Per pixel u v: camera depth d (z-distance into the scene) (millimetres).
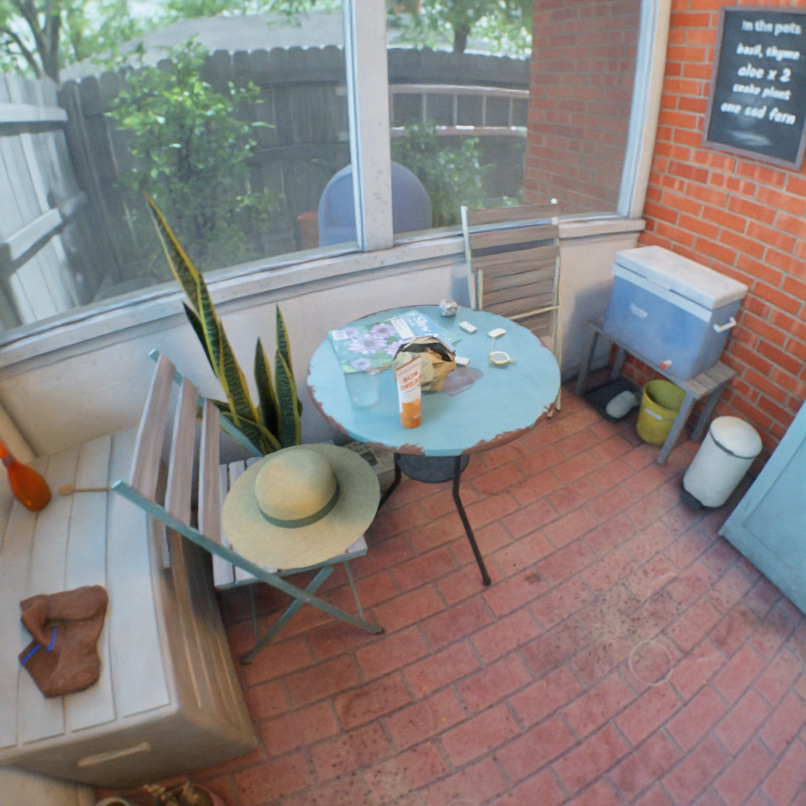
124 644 596
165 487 1089
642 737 815
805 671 848
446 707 939
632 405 1904
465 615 1163
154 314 1045
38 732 433
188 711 555
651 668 968
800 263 1146
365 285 1338
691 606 1107
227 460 1451
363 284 1333
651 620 1091
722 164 1299
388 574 1284
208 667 784
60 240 1937
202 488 738
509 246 1497
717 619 1054
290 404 1170
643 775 735
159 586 716
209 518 702
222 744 711
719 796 646
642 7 1185
